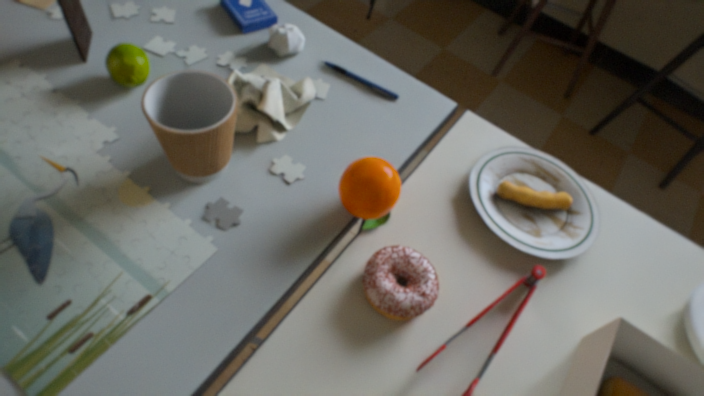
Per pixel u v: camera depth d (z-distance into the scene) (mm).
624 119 2001
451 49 2094
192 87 551
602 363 452
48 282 476
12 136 572
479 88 1962
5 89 612
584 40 2171
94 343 449
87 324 460
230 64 712
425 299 501
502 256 589
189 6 782
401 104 726
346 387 466
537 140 1831
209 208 558
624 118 2005
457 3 2332
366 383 471
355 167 542
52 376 427
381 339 500
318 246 554
